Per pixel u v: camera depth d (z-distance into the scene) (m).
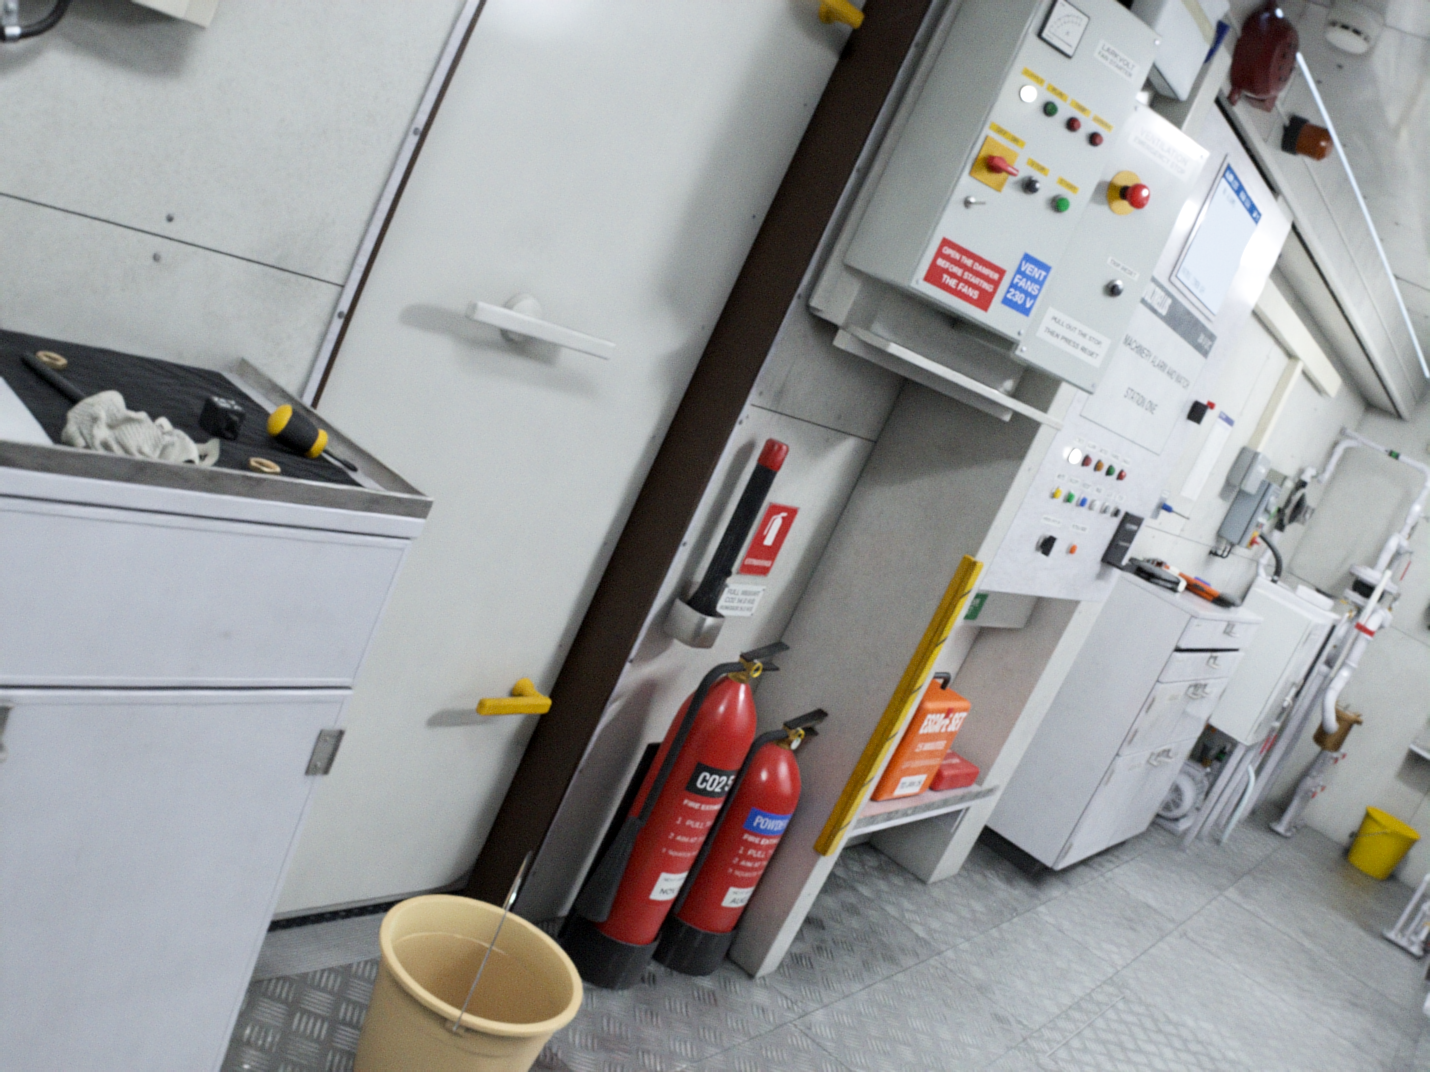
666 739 2.132
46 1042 1.035
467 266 1.597
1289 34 2.241
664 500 2.065
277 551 1.005
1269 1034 3.154
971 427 2.266
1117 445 2.535
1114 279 1.993
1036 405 2.199
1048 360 1.997
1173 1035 2.925
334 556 1.053
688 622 2.086
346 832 1.925
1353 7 2.104
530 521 1.915
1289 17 2.353
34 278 1.086
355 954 1.948
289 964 1.846
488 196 1.568
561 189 1.652
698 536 2.091
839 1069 2.227
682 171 1.803
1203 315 2.580
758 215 1.973
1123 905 3.676
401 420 1.636
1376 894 5.046
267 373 1.336
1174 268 2.333
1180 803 4.602
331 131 1.253
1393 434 5.682
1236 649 4.162
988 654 3.191
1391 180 3.045
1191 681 3.713
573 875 2.301
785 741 2.304
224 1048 1.228
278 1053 1.646
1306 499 5.141
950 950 2.905
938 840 3.220
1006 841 3.644
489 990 1.792
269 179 1.227
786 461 2.182
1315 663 4.694
